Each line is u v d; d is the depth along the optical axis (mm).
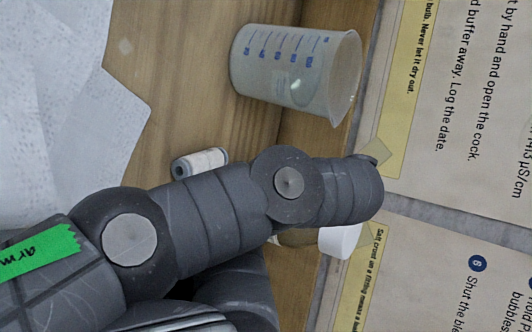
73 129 192
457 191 311
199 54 256
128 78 215
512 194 295
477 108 301
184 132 262
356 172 123
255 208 105
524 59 285
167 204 98
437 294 323
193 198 101
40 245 83
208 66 266
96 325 81
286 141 363
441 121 313
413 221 328
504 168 296
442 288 321
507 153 294
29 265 79
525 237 295
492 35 293
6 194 149
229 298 99
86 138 200
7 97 155
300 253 364
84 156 201
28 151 160
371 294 348
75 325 78
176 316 87
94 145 205
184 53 245
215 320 88
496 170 298
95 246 87
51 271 80
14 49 157
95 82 195
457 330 318
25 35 161
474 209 307
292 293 371
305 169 115
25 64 162
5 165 151
